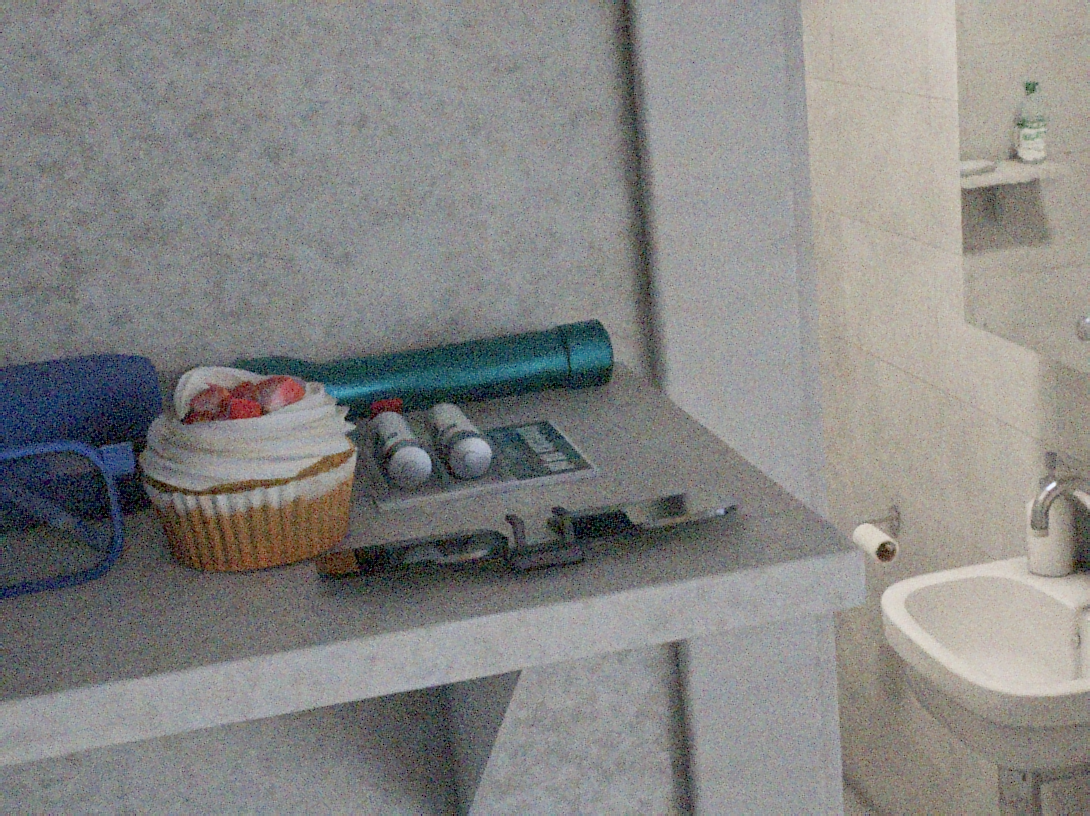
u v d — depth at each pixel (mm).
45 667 470
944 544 3092
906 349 3124
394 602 492
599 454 609
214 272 685
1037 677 2556
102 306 678
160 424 535
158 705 460
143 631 489
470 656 478
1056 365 2605
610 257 722
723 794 781
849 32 3157
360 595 500
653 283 719
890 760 3503
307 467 523
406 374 661
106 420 579
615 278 725
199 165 674
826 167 3359
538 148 704
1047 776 2491
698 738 771
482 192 703
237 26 665
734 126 708
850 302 3345
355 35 676
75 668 468
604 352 675
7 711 451
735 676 768
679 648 765
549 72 698
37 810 721
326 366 661
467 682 673
